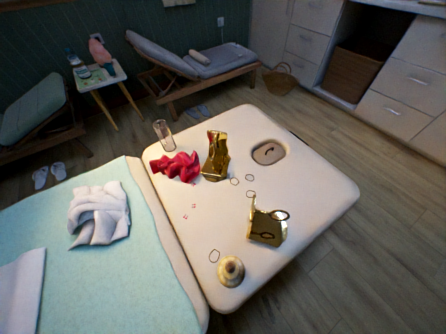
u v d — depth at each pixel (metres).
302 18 1.703
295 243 0.539
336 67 1.718
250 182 0.673
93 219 0.565
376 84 1.457
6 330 0.414
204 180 0.686
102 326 0.437
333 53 1.681
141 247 0.543
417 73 1.230
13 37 1.310
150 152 0.785
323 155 1.514
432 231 1.116
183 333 0.421
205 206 0.621
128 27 1.634
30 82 1.515
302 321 0.884
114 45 1.663
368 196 1.273
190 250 0.540
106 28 1.556
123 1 1.504
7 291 0.478
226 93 2.141
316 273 1.004
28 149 1.287
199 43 2.084
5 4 1.190
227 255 0.523
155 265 0.512
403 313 0.889
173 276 0.494
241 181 0.677
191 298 0.468
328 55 1.734
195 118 1.868
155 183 0.691
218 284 0.483
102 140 1.724
